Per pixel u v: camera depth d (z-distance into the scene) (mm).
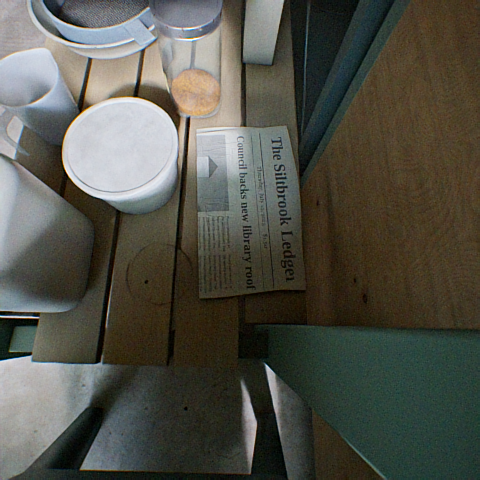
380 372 120
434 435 89
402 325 262
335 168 438
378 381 122
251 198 463
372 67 330
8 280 271
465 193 196
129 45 479
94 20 523
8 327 418
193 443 574
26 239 291
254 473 386
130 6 534
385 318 290
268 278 426
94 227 453
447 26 217
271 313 418
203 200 461
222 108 522
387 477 113
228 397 599
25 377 607
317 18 801
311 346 217
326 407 182
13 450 568
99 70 545
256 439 478
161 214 461
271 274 428
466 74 198
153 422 584
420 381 96
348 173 390
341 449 387
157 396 598
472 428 76
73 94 528
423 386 94
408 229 258
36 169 483
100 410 578
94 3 535
